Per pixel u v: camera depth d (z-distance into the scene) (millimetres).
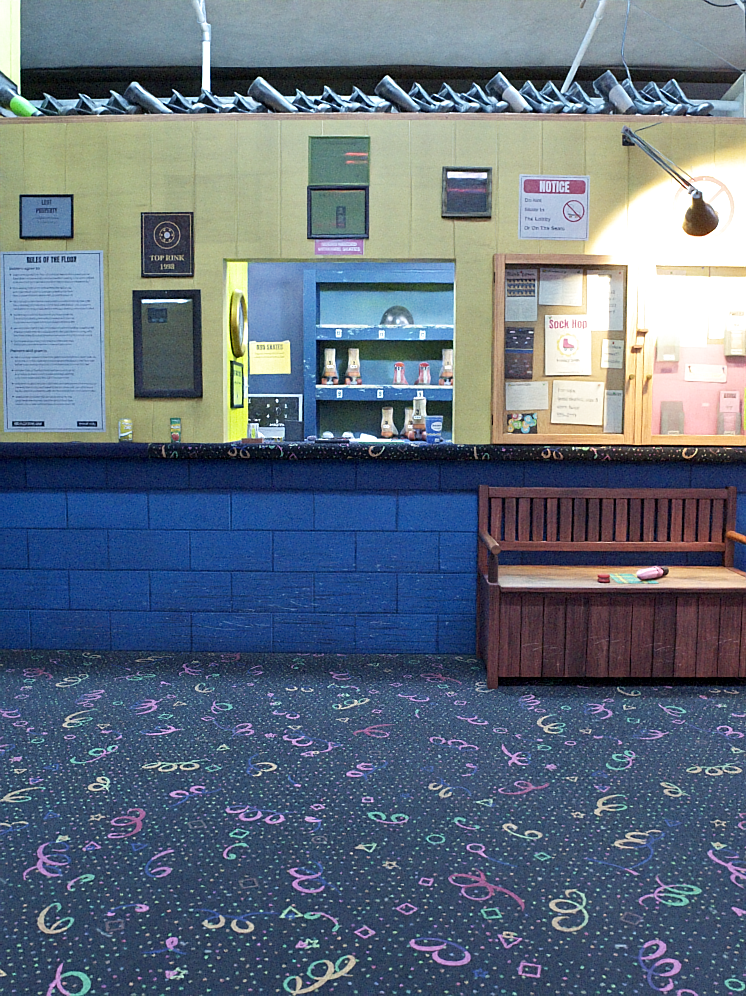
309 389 5954
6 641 4524
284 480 4429
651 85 4496
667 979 1884
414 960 1961
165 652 4501
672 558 4434
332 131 4216
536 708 3675
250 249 4271
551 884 2286
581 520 4358
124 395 4343
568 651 3928
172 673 4141
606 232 4238
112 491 4447
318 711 3631
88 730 3384
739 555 4427
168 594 4489
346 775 2988
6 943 1999
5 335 4324
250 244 4269
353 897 2224
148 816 2665
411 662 4352
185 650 4514
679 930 2069
